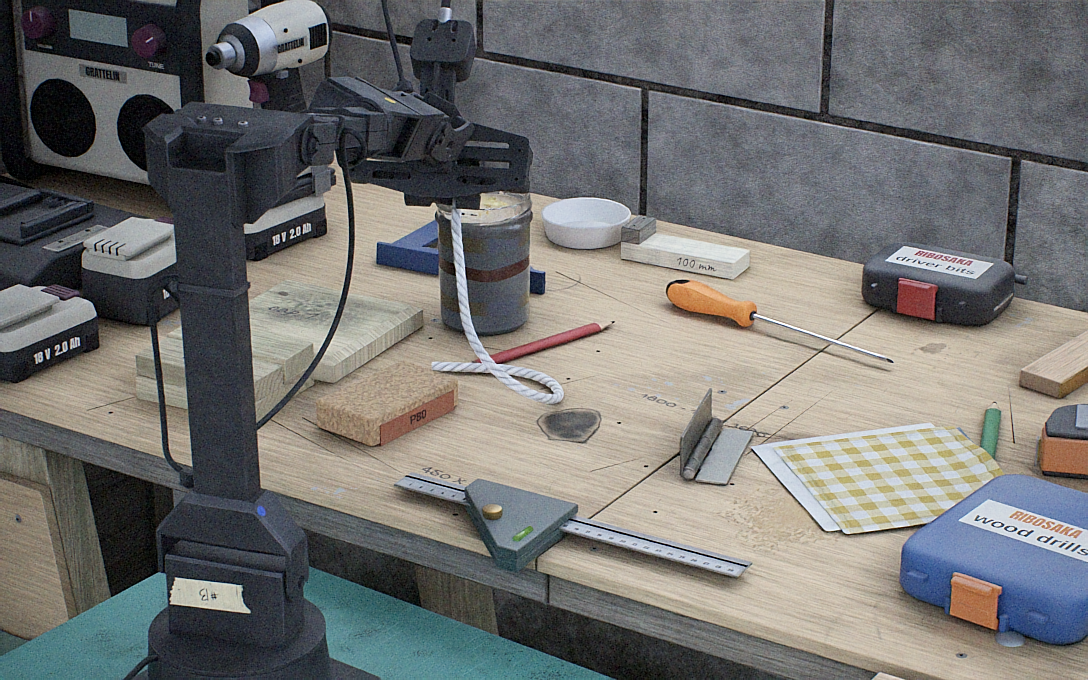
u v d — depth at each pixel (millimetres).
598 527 1920
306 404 2151
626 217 2508
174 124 1628
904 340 2287
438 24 2048
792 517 1960
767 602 1834
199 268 1635
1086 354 2218
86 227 2414
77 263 2373
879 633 1793
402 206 2607
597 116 2914
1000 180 2666
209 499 1707
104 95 2573
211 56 2398
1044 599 1764
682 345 2273
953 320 2317
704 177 2864
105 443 2134
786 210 2820
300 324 2257
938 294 2314
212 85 2543
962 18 2627
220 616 1739
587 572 1876
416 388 2117
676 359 2244
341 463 2045
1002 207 2675
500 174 2038
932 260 2357
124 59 2540
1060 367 2191
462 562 1961
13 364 2181
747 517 1960
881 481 2010
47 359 2211
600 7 2861
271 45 2414
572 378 2204
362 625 1930
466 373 2213
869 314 2345
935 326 2317
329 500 1993
